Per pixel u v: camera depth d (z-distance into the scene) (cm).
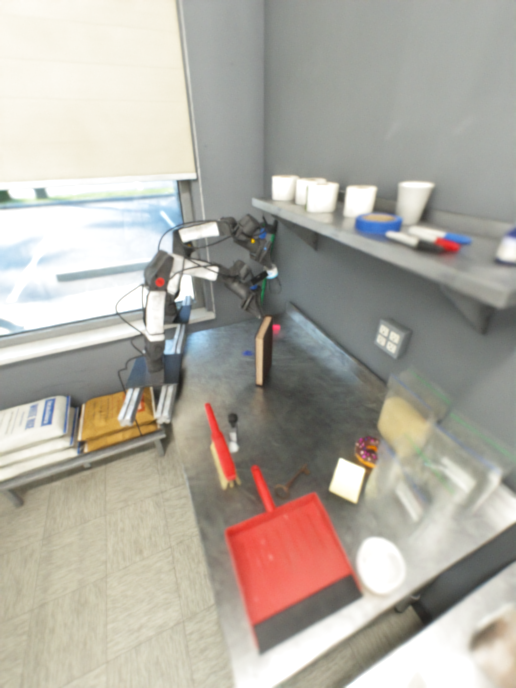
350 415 102.5
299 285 151.8
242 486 82.0
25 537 152.6
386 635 120.5
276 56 123.6
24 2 98.1
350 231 72.7
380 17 78.1
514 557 79.6
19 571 140.5
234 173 152.8
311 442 93.6
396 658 54.4
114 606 129.3
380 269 99.0
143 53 115.4
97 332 171.0
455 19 63.0
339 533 71.9
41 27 102.2
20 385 166.7
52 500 168.3
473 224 68.2
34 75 107.2
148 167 135.3
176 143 134.7
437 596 111.6
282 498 78.4
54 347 159.0
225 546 69.9
